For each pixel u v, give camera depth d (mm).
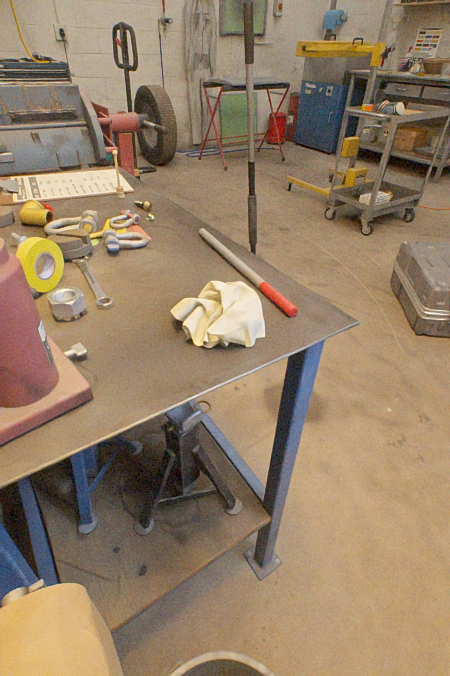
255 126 5425
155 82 4498
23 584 506
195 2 4176
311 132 5188
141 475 999
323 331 551
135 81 4378
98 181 1068
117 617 761
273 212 3380
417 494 1301
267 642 978
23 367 374
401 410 1592
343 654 965
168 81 4569
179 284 647
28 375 383
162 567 831
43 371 397
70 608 319
